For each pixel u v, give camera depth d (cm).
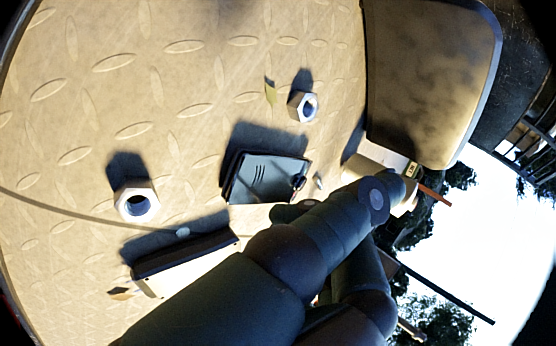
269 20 12.3
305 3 13.2
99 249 11.3
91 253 10.8
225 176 17.3
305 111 19.2
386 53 18.5
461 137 17.1
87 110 7.7
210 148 14.8
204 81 11.9
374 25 16.9
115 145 9.8
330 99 22.2
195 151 14.1
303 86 18.2
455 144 18.5
